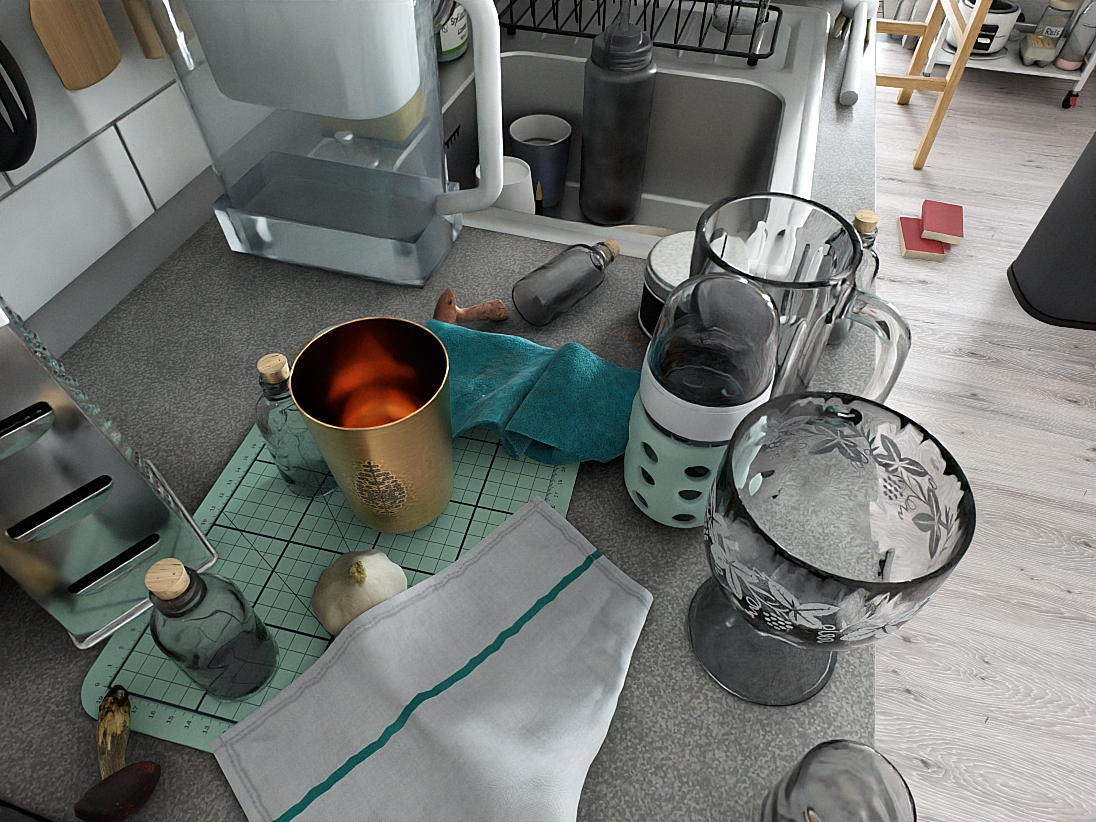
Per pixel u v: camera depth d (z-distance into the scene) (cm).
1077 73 261.7
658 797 32.7
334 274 58.3
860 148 71.8
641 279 57.9
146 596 38.3
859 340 53.1
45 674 36.5
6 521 30.7
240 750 33.8
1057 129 259.3
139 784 30.8
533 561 40.3
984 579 139.7
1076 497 152.5
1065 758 118.1
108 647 37.2
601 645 36.8
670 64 84.3
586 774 32.7
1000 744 119.5
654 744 34.3
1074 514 149.7
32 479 30.6
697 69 83.4
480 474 44.6
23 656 37.2
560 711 34.6
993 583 139.2
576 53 86.4
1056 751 118.8
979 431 164.7
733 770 33.5
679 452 36.3
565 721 34.1
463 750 32.2
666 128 88.0
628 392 45.3
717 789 33.0
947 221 211.7
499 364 48.5
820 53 86.0
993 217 222.1
